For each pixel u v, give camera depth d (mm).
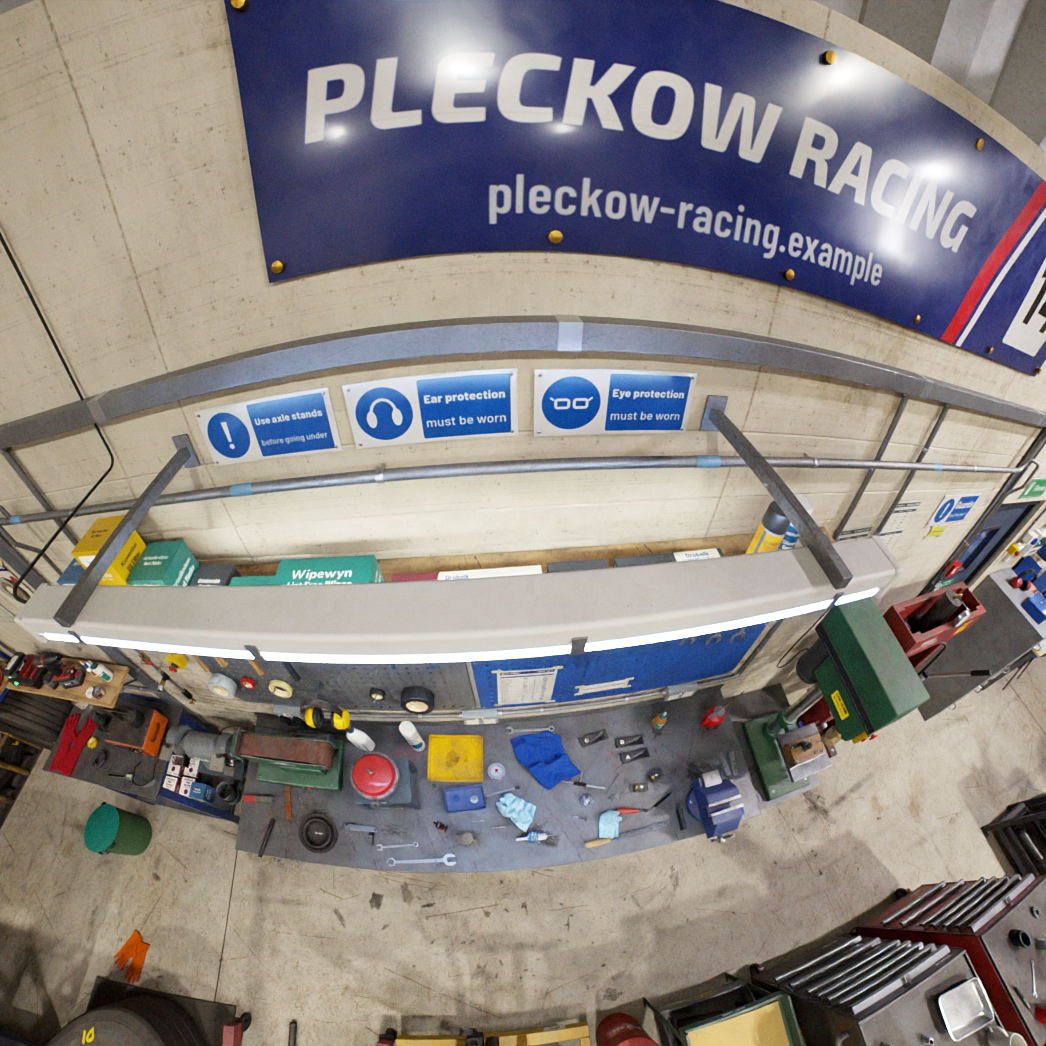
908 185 431
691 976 1296
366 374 672
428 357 671
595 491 918
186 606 415
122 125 275
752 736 1774
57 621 341
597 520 975
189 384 553
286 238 467
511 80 355
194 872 1480
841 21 272
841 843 1737
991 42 283
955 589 1340
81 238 354
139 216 370
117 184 325
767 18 280
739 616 474
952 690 2052
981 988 543
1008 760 1824
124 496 727
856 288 588
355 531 912
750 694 2005
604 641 463
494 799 1481
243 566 929
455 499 889
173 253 431
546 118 399
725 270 586
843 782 2063
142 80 247
